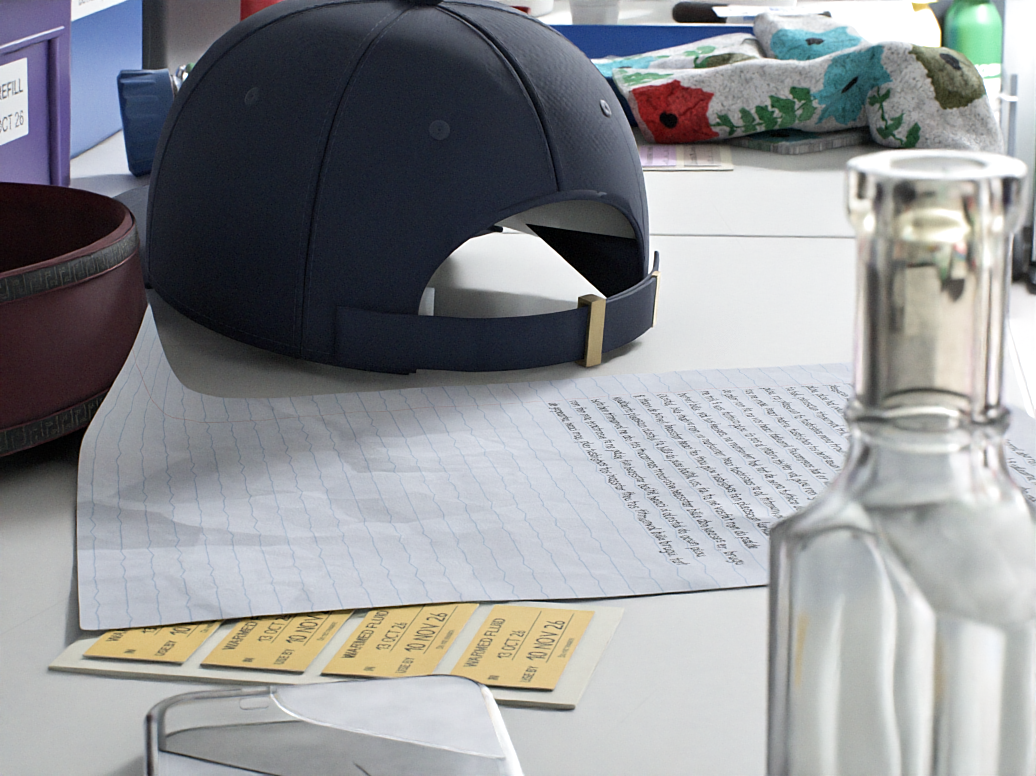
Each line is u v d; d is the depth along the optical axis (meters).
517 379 0.789
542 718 0.508
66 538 0.632
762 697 0.518
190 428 0.731
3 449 0.669
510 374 0.796
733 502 0.652
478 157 0.776
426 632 0.554
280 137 0.788
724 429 0.724
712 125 1.251
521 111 0.787
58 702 0.520
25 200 0.799
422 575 0.595
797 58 1.387
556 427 0.729
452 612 0.567
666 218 1.065
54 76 1.095
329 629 0.557
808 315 0.875
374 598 0.575
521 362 0.788
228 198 0.798
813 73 1.242
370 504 0.654
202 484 0.676
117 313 0.708
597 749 0.492
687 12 1.841
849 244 1.003
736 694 0.520
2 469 0.695
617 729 0.502
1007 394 0.763
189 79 0.846
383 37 0.798
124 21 1.324
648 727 0.503
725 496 0.657
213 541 0.626
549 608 0.569
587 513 0.645
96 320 0.695
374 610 0.569
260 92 0.799
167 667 0.537
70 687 0.529
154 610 0.569
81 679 0.533
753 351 0.823
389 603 0.571
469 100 0.782
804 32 1.415
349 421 0.737
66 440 0.724
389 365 0.783
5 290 0.659
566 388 0.774
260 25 0.831
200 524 0.640
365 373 0.800
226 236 0.800
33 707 0.518
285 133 0.787
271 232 0.788
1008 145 4.729
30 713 0.514
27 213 0.801
